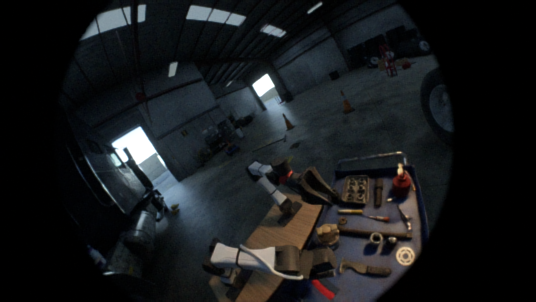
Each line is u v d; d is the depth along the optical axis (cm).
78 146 97.0
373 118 219.2
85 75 298.7
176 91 814.5
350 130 240.6
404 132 132.6
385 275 17.6
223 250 28.5
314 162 226.1
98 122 450.3
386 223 31.9
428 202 52.7
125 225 124.9
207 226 214.9
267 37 1118.1
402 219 28.0
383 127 176.9
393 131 152.1
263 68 1815.1
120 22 263.6
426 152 84.1
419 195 27.2
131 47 427.4
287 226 66.0
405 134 128.7
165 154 714.6
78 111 370.4
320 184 35.1
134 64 546.5
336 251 36.4
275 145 421.8
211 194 341.1
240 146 698.3
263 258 24.8
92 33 195.8
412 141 111.1
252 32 930.1
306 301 24.6
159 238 240.2
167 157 719.8
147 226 167.6
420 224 20.9
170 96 782.3
